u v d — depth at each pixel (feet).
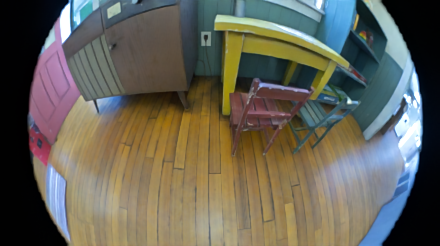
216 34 2.440
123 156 1.715
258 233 1.220
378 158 1.849
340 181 1.625
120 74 1.510
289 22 2.075
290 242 1.068
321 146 2.154
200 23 2.184
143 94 2.750
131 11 0.794
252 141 2.152
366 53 1.678
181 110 2.480
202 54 2.843
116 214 1.060
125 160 1.679
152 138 2.021
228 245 1.105
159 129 2.153
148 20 0.983
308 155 2.018
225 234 1.212
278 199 1.538
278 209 1.439
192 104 2.606
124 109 2.397
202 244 1.089
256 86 0.851
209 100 2.714
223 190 1.613
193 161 1.851
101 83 1.536
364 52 1.758
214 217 1.361
